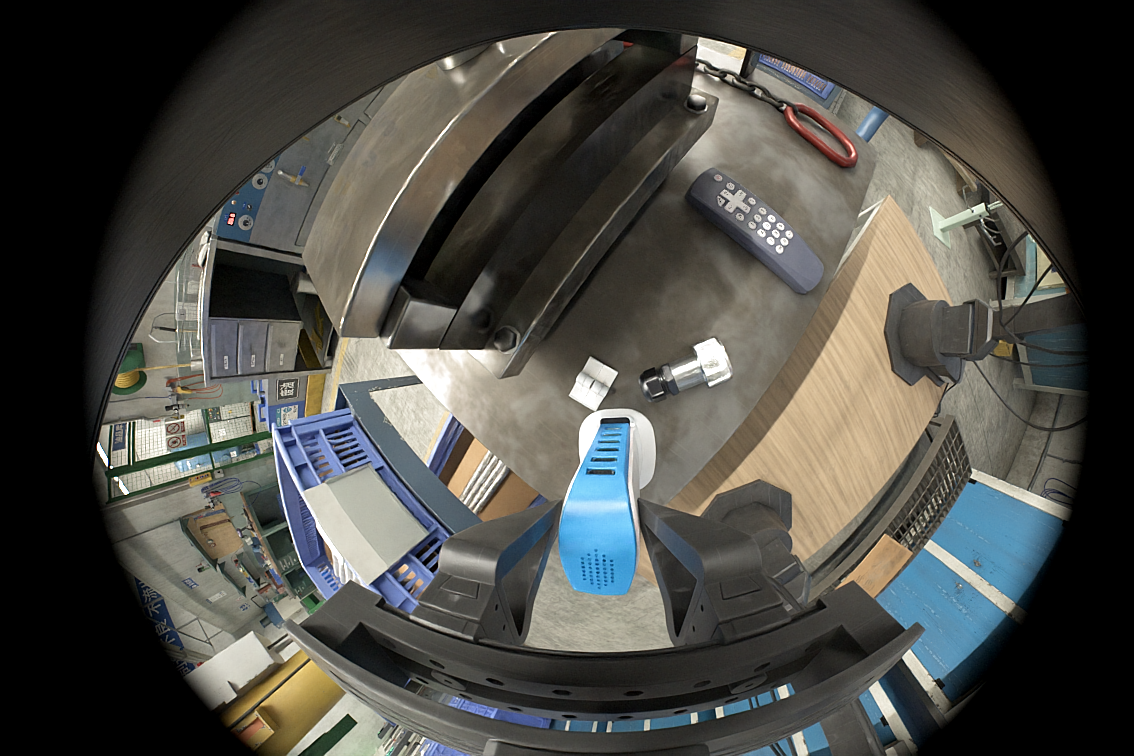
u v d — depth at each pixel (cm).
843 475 29.6
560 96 11.9
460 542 5.7
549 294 16.0
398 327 9.2
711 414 20.4
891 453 26.3
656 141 13.4
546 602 101.0
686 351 20.5
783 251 15.9
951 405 45.2
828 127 12.8
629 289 21.1
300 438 20.5
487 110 5.9
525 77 5.6
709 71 15.0
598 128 9.9
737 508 33.8
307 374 106.7
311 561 30.2
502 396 24.5
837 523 29.9
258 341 65.9
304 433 21.1
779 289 18.1
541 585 100.0
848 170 13.8
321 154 48.1
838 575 46.7
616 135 11.4
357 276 6.7
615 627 94.1
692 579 7.1
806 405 31.2
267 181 34.2
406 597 16.2
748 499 33.5
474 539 6.0
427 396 102.7
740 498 33.8
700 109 12.0
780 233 15.7
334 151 51.6
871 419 27.7
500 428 24.9
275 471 148.9
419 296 9.5
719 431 20.4
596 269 21.5
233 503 89.9
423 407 103.9
